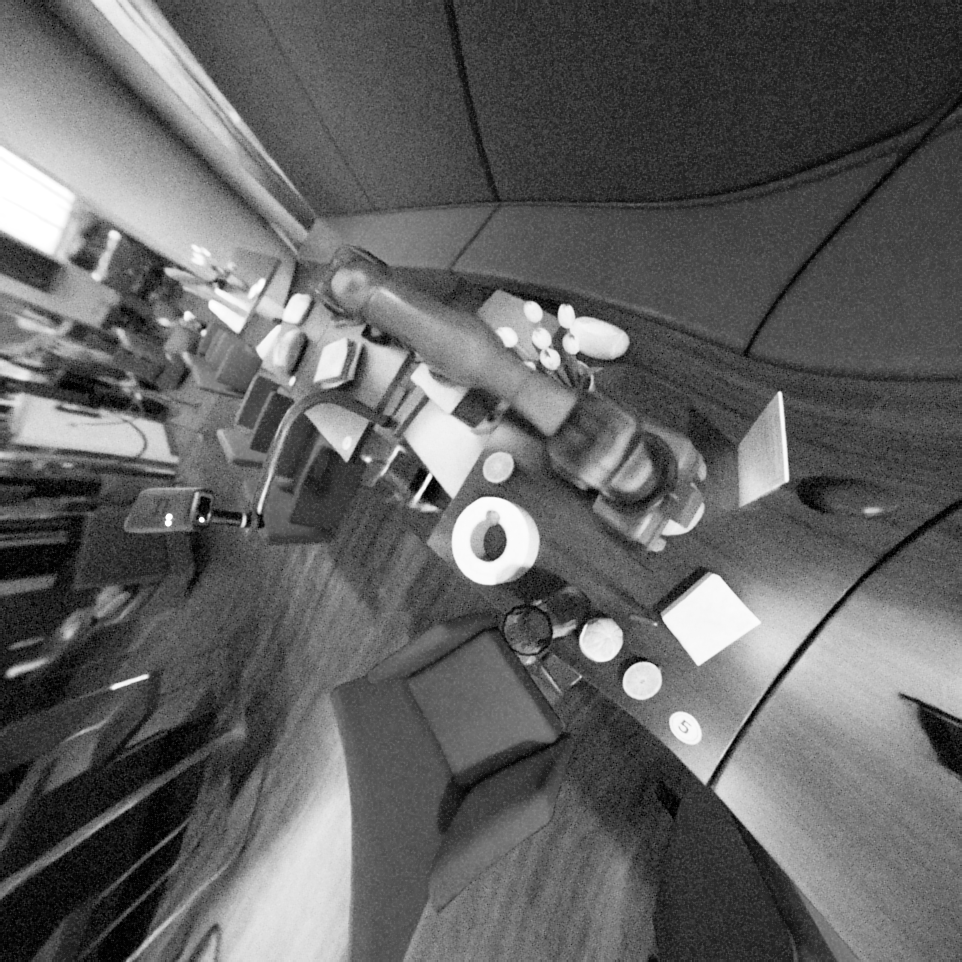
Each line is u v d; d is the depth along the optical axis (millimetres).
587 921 1229
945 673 353
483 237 1410
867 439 404
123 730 2482
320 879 1848
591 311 663
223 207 3922
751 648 407
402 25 1141
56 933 2009
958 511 369
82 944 2405
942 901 346
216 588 3523
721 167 864
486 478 655
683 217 952
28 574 6565
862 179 770
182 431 5957
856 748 363
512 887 1357
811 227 782
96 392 6078
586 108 932
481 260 1364
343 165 1892
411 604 1980
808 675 380
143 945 1992
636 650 484
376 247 1937
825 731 370
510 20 940
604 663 502
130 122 3545
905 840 352
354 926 571
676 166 906
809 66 745
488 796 623
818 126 777
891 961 354
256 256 2257
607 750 1279
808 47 736
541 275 1180
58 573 6073
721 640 395
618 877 1198
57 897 2468
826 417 426
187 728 2984
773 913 423
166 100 3419
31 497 7267
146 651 3921
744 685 402
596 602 537
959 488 373
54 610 5103
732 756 395
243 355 2207
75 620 3851
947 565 363
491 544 654
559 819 1309
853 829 361
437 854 601
